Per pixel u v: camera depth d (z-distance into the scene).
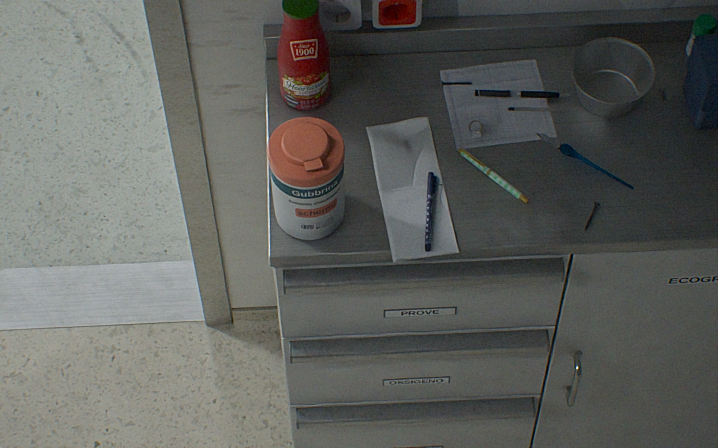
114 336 3.097
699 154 2.239
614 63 2.315
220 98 2.477
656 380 2.548
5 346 3.086
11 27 3.565
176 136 2.548
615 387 2.564
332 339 2.367
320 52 2.197
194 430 2.978
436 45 2.342
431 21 2.323
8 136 3.386
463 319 2.335
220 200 2.732
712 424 2.710
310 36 2.164
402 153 2.242
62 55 3.516
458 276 2.173
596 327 2.378
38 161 3.347
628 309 2.333
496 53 2.350
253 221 2.797
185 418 2.992
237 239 2.847
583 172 2.222
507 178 2.217
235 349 3.078
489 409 2.567
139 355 3.072
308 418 2.560
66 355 3.074
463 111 2.286
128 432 2.976
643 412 2.654
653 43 2.359
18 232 3.242
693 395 2.604
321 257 2.150
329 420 2.558
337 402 2.561
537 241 2.155
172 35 2.326
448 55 2.349
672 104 2.292
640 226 2.169
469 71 2.329
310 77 2.221
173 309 3.130
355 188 2.209
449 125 2.273
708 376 2.545
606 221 2.174
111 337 3.096
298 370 2.453
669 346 2.445
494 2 2.308
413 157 2.238
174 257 3.203
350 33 2.311
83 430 2.980
